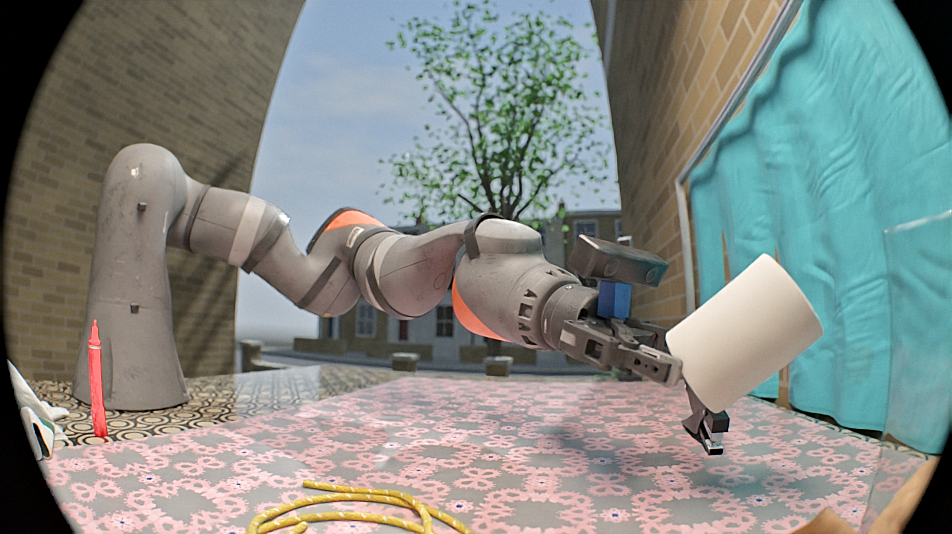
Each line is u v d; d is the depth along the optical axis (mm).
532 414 600
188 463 255
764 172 578
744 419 446
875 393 269
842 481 185
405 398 719
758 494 221
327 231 660
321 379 888
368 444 413
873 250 292
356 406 616
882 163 243
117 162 360
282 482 270
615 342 257
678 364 232
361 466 339
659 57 1154
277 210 603
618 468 337
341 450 380
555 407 650
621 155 2237
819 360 408
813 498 182
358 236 609
